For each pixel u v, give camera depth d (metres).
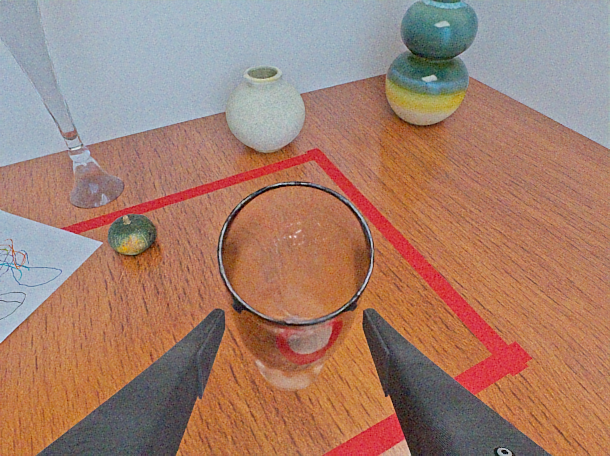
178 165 0.798
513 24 0.952
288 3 0.864
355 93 1.034
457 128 0.910
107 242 0.643
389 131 0.898
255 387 0.473
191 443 0.427
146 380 0.094
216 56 0.863
